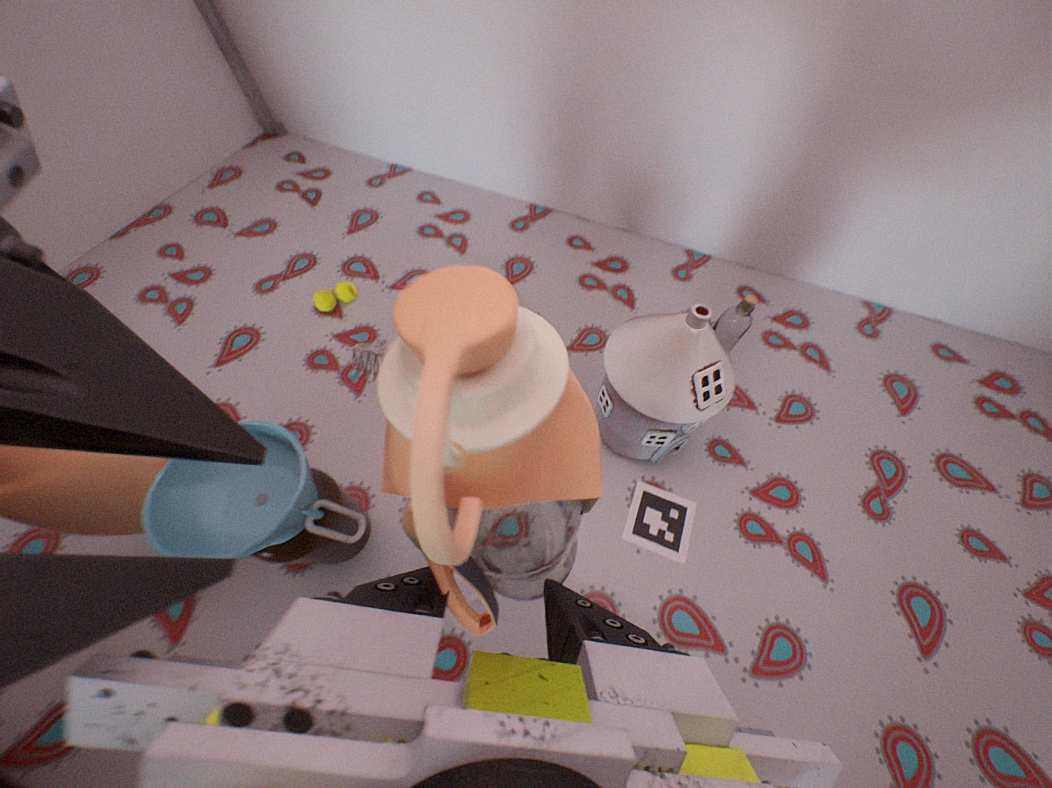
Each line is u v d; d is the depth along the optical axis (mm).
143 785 69
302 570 389
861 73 412
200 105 656
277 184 690
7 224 82
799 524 433
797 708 351
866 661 372
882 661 372
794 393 519
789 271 620
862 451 481
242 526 270
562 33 479
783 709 350
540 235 654
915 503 451
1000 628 391
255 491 282
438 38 535
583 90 520
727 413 500
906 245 528
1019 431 506
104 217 592
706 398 340
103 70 539
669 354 327
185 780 69
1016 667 375
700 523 429
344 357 516
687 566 406
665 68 469
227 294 560
